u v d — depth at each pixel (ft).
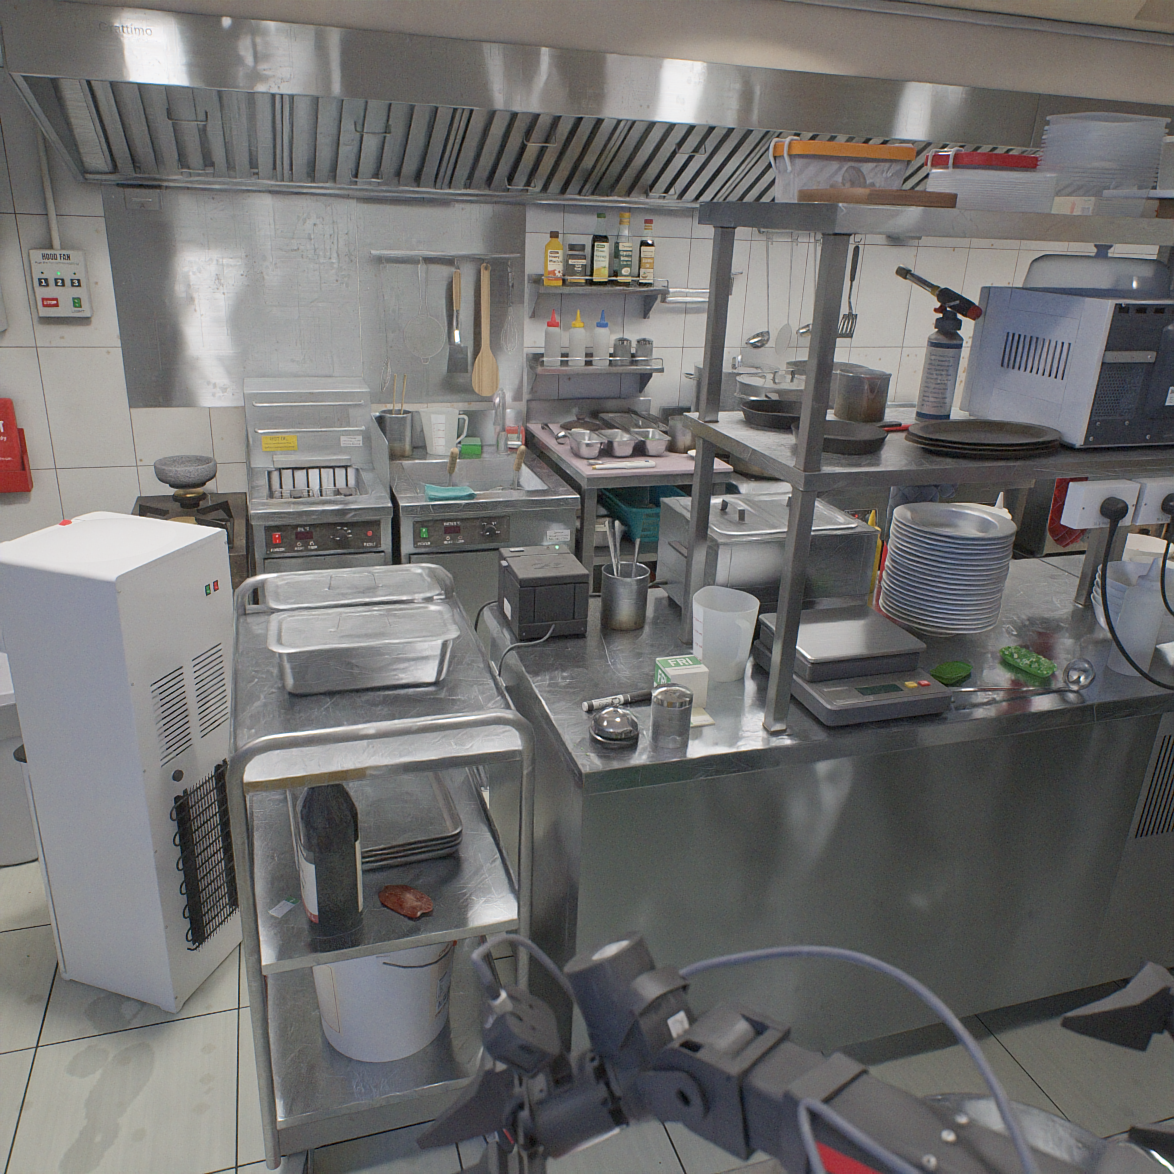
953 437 5.631
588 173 10.742
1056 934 6.808
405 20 7.726
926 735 5.736
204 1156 6.016
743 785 5.462
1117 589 6.724
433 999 5.851
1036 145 9.751
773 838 5.674
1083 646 6.900
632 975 2.204
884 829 5.925
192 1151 6.044
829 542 6.695
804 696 5.815
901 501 7.148
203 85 7.443
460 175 10.395
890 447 5.626
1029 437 5.705
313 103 9.088
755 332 12.733
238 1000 7.193
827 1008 6.350
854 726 5.669
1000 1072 6.859
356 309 11.129
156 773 6.460
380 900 5.551
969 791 6.034
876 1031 6.585
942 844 6.129
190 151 9.440
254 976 4.990
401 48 7.758
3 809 8.201
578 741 5.380
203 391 10.944
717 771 5.353
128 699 6.139
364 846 5.845
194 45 7.337
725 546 6.454
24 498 10.785
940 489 7.250
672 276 12.128
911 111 9.229
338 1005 5.698
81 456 10.810
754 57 8.645
